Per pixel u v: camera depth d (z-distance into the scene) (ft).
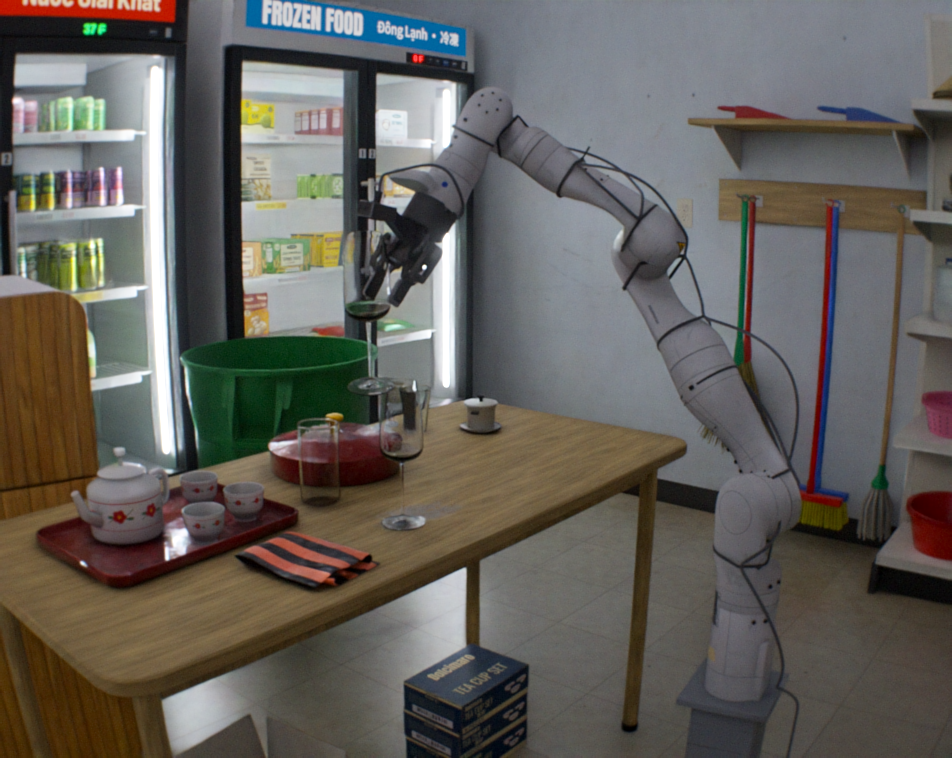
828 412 10.756
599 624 8.874
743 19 10.562
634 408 12.546
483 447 6.353
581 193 4.369
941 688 7.142
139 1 8.667
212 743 5.367
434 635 8.648
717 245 11.374
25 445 5.269
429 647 8.404
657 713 7.200
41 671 5.492
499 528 4.828
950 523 8.592
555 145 4.419
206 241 10.421
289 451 5.529
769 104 10.580
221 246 10.259
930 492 9.602
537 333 13.391
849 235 10.233
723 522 3.938
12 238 7.857
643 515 6.559
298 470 5.452
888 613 8.760
